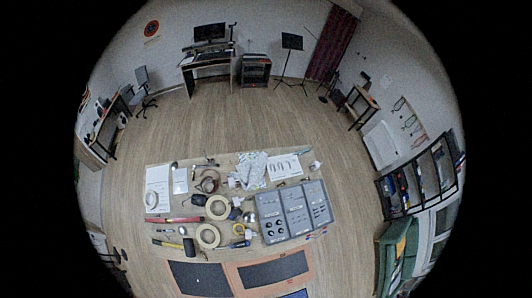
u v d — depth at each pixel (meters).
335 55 2.007
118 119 1.050
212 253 0.452
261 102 2.074
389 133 1.425
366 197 1.580
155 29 0.554
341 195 1.530
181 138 1.498
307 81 2.829
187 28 0.967
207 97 1.948
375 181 1.703
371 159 1.996
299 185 0.695
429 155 0.698
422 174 0.852
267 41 1.732
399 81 0.985
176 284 0.589
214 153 1.496
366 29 0.975
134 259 0.471
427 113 0.613
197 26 0.929
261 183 0.670
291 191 0.676
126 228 0.664
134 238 0.667
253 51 1.893
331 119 2.238
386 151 1.532
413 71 0.574
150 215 0.439
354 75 1.973
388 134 1.444
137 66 0.963
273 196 0.647
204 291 0.660
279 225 0.581
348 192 1.569
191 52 1.475
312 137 1.902
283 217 0.603
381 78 1.351
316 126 2.041
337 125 2.194
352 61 1.849
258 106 2.011
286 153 0.786
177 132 1.528
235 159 0.708
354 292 0.747
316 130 1.995
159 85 1.731
